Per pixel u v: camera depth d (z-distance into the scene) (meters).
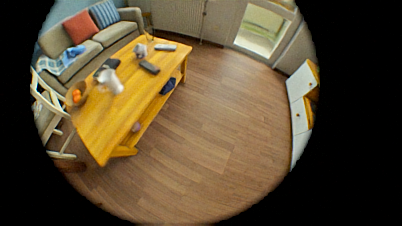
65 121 0.749
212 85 1.008
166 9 1.292
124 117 0.407
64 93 0.710
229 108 0.840
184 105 0.883
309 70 0.531
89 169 0.510
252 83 1.003
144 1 1.447
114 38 1.042
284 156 0.482
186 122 0.787
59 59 0.733
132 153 0.566
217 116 0.803
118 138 0.349
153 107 0.718
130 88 0.505
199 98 0.921
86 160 0.552
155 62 0.625
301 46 0.665
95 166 0.537
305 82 0.570
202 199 0.422
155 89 0.496
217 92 0.953
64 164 0.340
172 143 0.689
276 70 1.103
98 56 0.981
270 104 0.820
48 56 0.678
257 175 0.459
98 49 0.919
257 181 0.428
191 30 1.367
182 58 0.640
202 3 0.999
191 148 0.660
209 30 1.341
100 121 0.390
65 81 0.689
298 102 0.613
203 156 0.617
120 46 1.208
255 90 0.942
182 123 0.784
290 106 0.751
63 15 0.760
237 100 0.884
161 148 0.666
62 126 0.708
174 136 0.721
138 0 1.475
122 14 1.244
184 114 0.831
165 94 0.784
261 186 0.392
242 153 0.592
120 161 0.591
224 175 0.513
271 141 0.599
